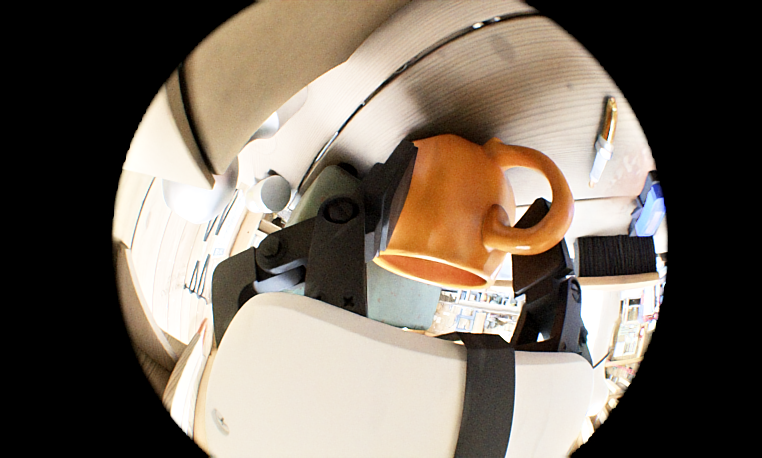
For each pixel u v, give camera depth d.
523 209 0.144
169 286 0.216
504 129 0.081
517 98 0.056
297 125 0.125
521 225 0.071
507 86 0.052
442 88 0.072
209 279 0.672
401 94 0.084
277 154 0.175
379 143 0.134
